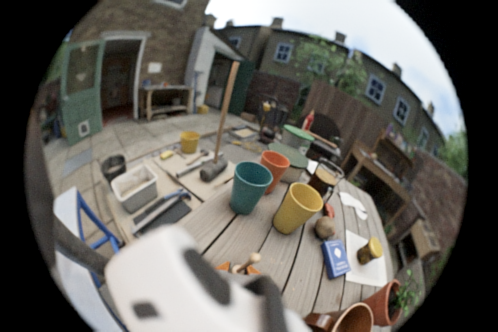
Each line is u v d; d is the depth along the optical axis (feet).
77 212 0.483
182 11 3.806
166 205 2.328
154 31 3.790
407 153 2.747
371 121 3.884
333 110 4.783
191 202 2.883
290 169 1.239
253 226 0.822
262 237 0.763
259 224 0.847
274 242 0.747
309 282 0.514
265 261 0.623
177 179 3.259
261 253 0.665
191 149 4.635
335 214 1.097
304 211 0.632
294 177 1.314
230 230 0.755
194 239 0.634
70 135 2.218
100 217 1.754
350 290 0.406
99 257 0.223
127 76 9.560
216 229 0.734
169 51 6.159
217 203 0.908
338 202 1.287
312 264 0.628
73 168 1.963
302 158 1.421
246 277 0.326
